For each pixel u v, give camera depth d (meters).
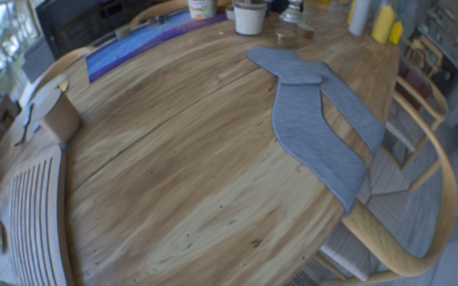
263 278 0.154
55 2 0.645
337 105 0.293
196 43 0.420
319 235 0.180
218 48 0.401
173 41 0.436
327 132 0.259
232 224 0.191
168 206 0.201
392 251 0.187
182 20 0.538
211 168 0.230
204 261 0.166
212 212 0.199
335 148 0.243
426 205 0.783
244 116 0.278
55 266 0.110
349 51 0.439
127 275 0.146
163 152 0.243
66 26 0.930
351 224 0.235
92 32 1.215
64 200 0.189
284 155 0.240
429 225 0.674
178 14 0.591
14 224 0.117
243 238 0.182
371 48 0.492
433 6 0.809
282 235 0.182
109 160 0.234
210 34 0.452
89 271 0.137
